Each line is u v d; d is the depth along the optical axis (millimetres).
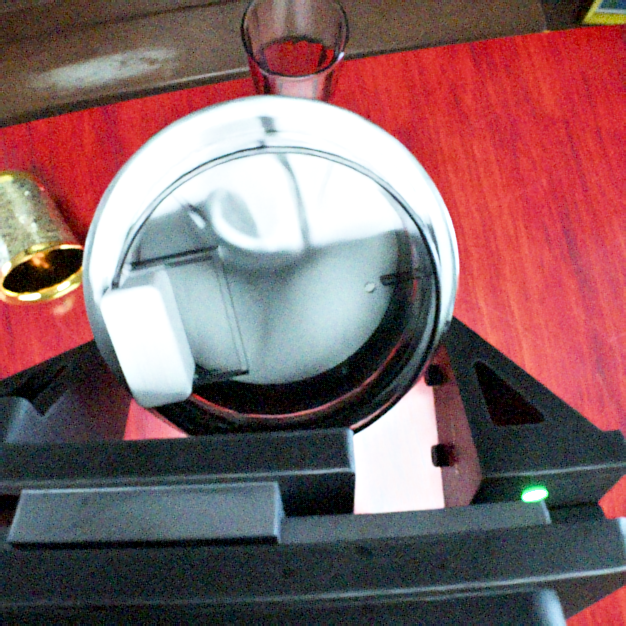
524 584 62
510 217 517
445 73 531
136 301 95
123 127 514
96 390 113
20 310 492
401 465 489
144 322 96
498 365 116
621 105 535
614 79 537
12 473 74
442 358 124
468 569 63
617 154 529
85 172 508
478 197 518
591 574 61
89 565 65
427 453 491
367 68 528
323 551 65
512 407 114
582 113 532
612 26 544
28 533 70
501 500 106
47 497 74
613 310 511
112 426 120
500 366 115
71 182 506
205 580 63
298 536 74
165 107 517
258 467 74
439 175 519
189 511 72
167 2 621
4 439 79
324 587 62
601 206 522
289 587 62
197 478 73
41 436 88
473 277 510
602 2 940
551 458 98
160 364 100
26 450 77
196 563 65
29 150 508
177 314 107
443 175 519
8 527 77
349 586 62
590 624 479
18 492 76
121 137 513
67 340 491
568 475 98
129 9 619
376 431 492
